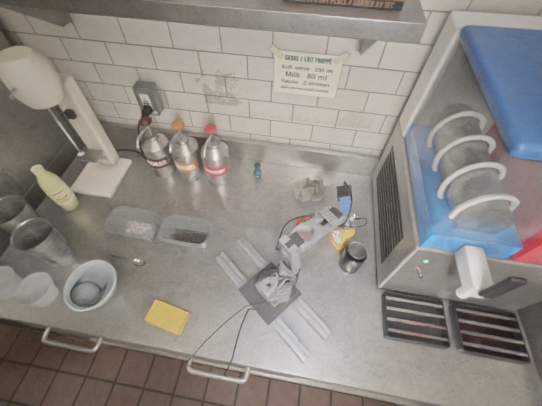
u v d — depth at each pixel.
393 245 0.816
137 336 0.837
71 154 1.277
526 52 0.547
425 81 0.761
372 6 0.535
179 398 1.492
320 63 0.863
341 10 0.535
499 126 0.455
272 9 0.535
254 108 1.040
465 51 0.594
